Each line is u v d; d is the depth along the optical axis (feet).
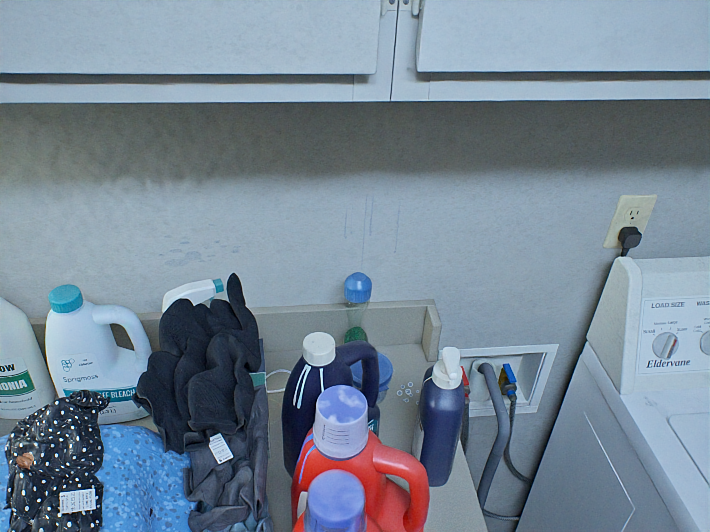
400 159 3.341
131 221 3.370
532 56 1.950
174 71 1.843
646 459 3.520
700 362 3.818
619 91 2.136
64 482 2.317
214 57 1.833
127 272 3.569
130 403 3.395
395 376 3.865
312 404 2.856
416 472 2.522
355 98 2.034
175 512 2.717
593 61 1.985
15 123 2.973
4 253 3.395
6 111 2.933
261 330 3.871
